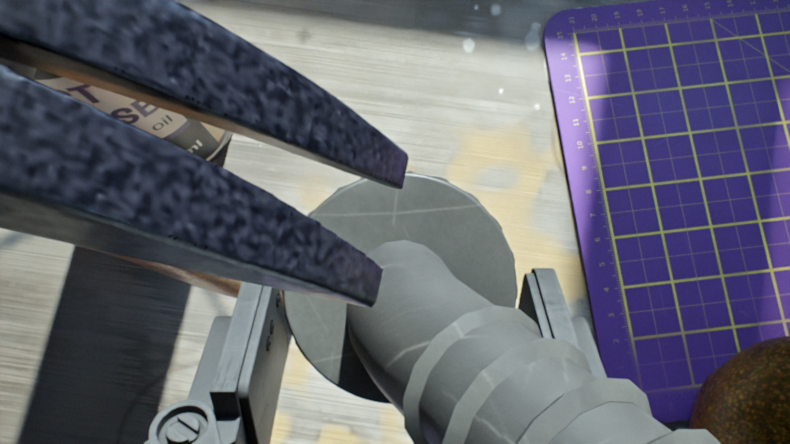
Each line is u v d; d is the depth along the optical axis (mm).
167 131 264
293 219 63
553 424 75
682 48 325
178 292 301
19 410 289
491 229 158
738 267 301
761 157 313
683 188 309
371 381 159
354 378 159
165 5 52
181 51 53
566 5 334
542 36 330
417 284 110
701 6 330
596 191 309
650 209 307
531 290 144
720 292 298
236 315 134
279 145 66
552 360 87
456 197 156
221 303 300
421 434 97
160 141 52
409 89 324
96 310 299
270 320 142
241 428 123
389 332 105
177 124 265
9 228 52
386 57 327
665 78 322
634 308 297
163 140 52
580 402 76
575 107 318
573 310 300
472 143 317
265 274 62
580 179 310
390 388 104
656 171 311
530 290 144
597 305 297
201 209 55
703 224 305
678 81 321
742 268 301
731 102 319
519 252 306
